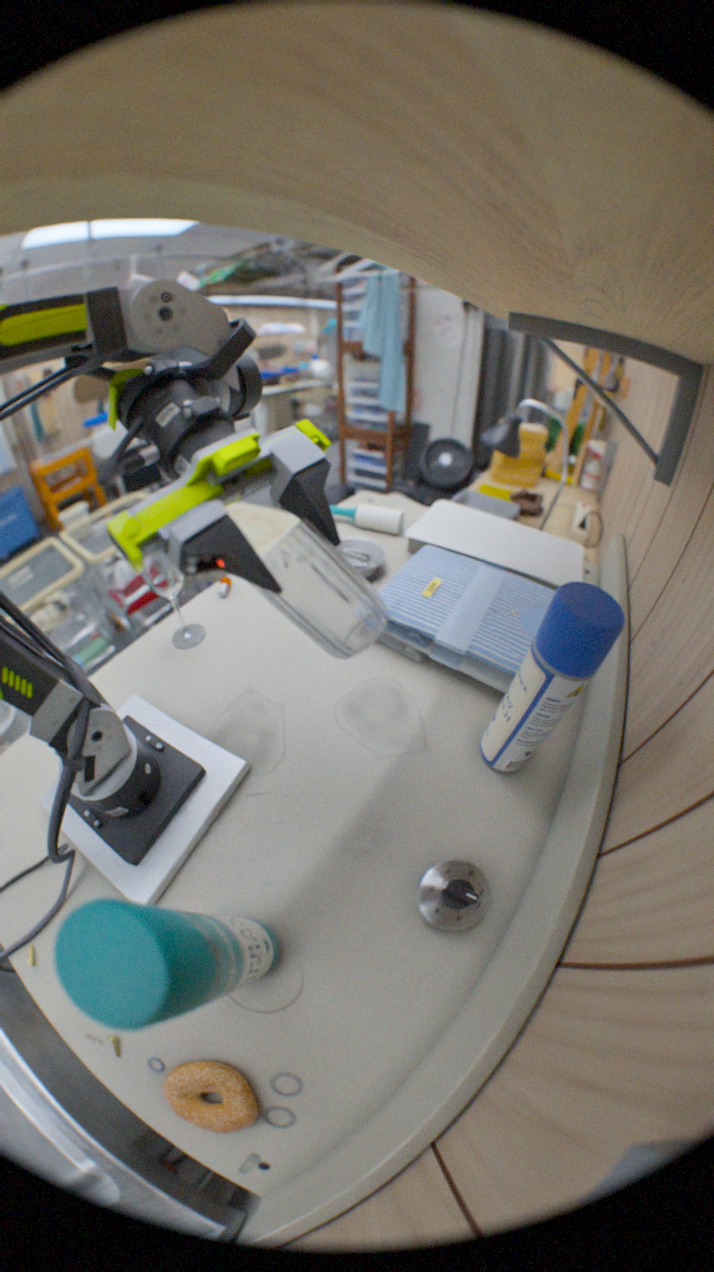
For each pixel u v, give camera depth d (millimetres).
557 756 388
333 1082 139
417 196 81
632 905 136
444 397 2013
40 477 2303
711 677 176
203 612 605
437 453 2106
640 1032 51
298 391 5584
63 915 235
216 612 604
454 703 459
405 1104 102
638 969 89
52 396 2582
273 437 256
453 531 702
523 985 150
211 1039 166
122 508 3217
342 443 2357
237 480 241
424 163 54
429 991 210
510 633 453
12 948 178
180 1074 120
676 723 205
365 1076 144
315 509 252
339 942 254
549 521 1032
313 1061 158
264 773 392
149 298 148
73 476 2942
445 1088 98
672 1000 52
